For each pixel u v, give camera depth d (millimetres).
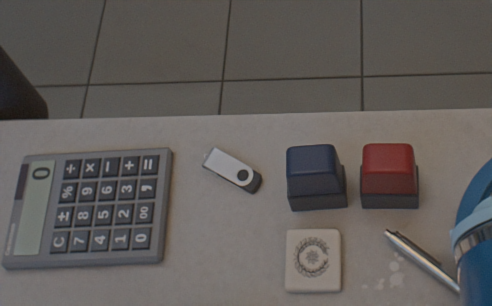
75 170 724
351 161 717
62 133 765
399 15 1677
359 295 651
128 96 1639
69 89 1664
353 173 710
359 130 733
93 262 680
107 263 681
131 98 1636
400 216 684
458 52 1612
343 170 679
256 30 1695
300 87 1607
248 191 706
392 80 1593
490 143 712
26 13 1788
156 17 1743
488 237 548
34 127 772
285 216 695
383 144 639
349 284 657
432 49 1623
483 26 1640
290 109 1582
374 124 734
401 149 634
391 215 685
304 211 696
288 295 657
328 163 635
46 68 1700
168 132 753
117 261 678
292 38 1674
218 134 746
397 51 1629
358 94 1584
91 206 703
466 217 571
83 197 709
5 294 684
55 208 709
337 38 1662
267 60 1651
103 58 1698
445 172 701
